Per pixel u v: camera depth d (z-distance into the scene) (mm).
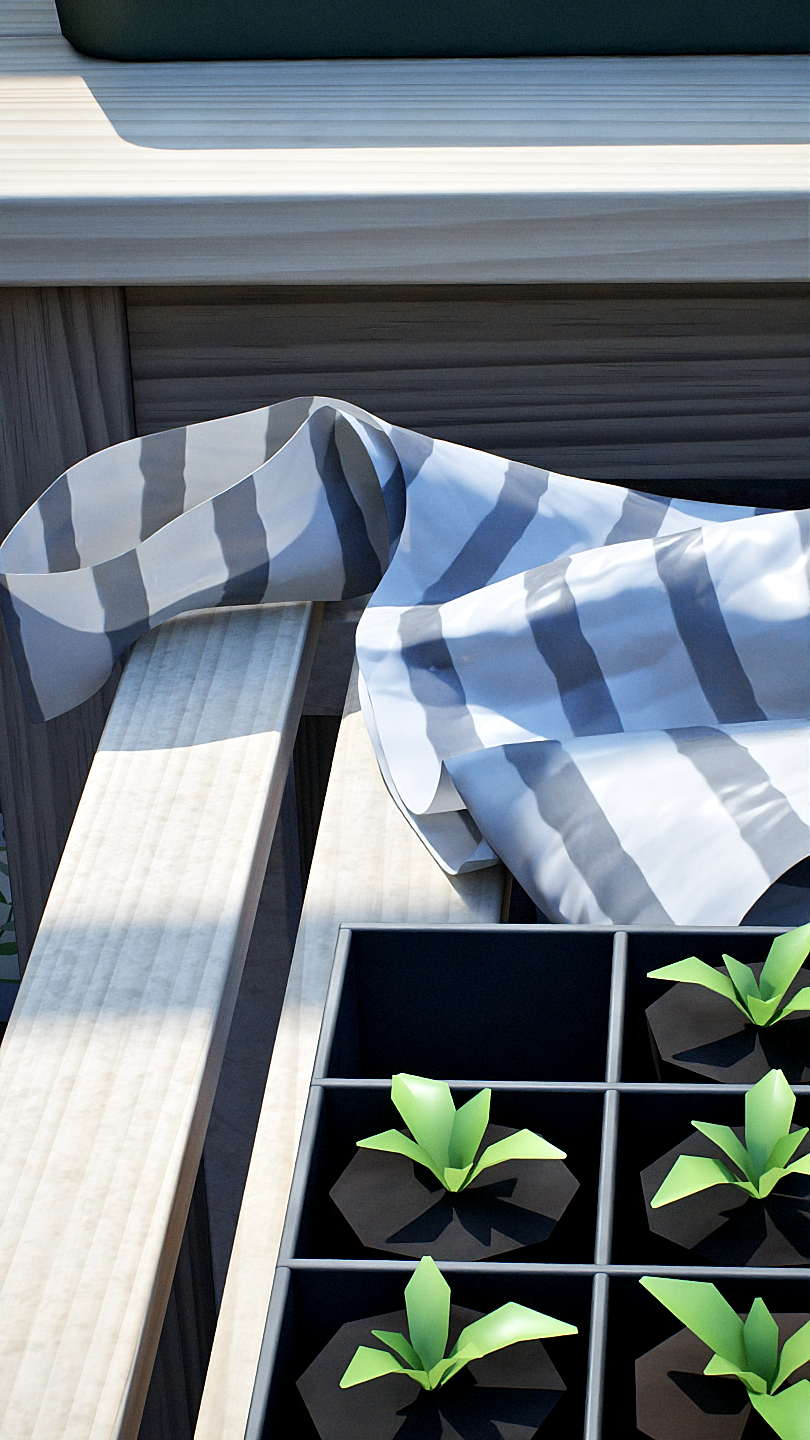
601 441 1032
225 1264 1066
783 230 966
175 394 1036
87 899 806
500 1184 631
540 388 1026
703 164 979
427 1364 584
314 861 818
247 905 810
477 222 972
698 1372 584
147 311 1024
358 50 1066
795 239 967
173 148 1007
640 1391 580
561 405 1028
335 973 687
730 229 967
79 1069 746
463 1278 604
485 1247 615
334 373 1029
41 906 1113
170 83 1057
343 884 807
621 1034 665
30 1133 727
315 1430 577
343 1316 610
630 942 697
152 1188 708
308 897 804
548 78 1048
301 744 1660
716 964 697
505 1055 712
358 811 836
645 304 1011
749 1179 625
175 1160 717
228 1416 646
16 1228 698
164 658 908
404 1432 573
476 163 987
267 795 846
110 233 983
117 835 830
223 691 891
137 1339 668
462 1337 583
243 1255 688
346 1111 655
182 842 826
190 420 1040
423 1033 711
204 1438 641
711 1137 622
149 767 858
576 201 967
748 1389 567
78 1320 672
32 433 1035
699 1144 639
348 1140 659
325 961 779
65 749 1085
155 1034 757
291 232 978
